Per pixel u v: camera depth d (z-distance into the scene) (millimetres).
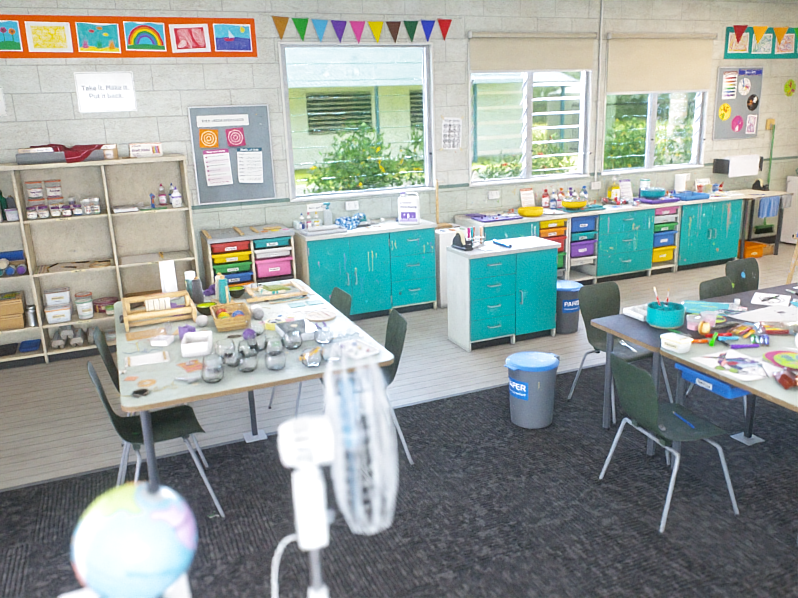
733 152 8044
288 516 3178
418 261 6137
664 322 3569
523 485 3367
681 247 7292
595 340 4194
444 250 6235
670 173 7744
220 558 2895
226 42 5600
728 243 7549
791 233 8446
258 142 5873
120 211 5265
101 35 5240
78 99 5279
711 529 2973
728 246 7560
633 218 6948
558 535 2969
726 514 3076
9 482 3564
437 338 5542
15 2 4982
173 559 1434
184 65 5519
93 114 5344
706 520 3037
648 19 7155
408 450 3750
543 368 3832
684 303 4021
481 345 5283
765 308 3865
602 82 7111
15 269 5152
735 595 2575
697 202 7206
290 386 4680
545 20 6690
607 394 3843
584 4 6818
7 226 5279
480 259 5035
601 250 6881
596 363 4896
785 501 3158
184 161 5328
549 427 3958
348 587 2692
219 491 3409
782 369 3009
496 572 2748
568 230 6701
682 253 7317
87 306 5341
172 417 3271
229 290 4286
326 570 2796
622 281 7081
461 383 4628
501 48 6552
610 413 4107
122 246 5637
